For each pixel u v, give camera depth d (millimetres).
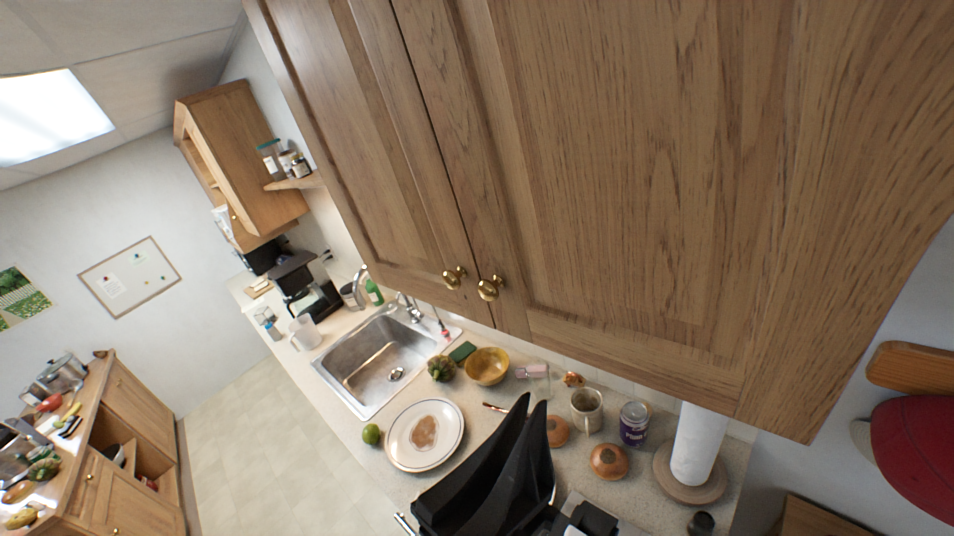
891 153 136
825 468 556
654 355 334
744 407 283
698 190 222
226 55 1470
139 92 1389
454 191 414
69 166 1993
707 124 194
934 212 136
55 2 634
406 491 830
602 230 300
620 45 204
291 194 1772
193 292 2759
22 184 1848
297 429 2331
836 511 583
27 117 1071
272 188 1539
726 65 169
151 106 1689
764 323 233
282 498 1867
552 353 1019
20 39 699
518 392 997
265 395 2774
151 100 1590
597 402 830
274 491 1923
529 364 1077
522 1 229
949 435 334
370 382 1474
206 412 2798
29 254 1933
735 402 288
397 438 968
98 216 2182
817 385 222
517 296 445
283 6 434
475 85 308
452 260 508
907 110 126
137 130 2034
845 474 531
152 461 2054
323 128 565
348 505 1732
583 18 209
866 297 173
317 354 1485
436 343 1334
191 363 2830
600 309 360
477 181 376
